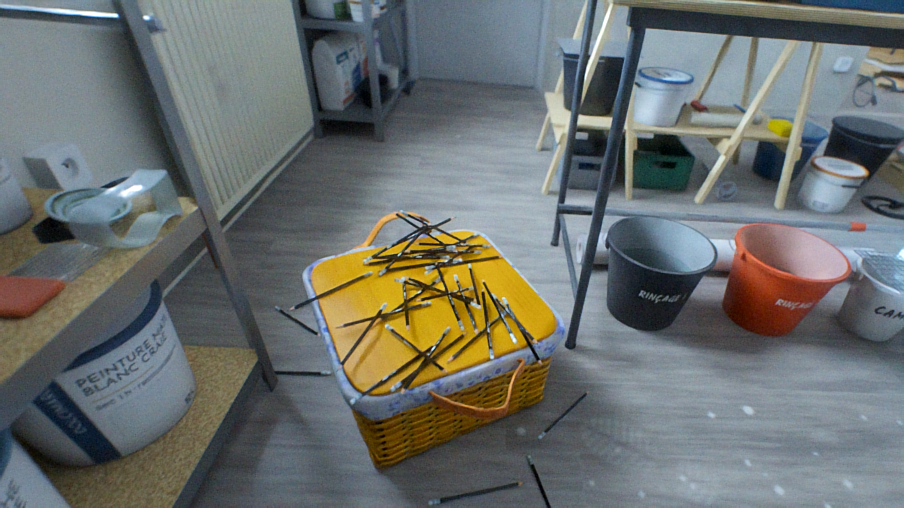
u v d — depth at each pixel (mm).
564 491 899
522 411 1042
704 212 1897
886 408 1128
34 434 686
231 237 1502
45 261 606
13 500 531
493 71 3130
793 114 3192
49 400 647
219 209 1306
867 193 2177
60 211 661
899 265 1301
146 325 717
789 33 758
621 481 925
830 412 1106
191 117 1166
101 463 758
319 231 1570
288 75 1685
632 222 1326
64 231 597
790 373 1200
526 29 2975
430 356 809
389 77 2493
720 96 3196
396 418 820
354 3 1934
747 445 1014
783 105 3238
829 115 3220
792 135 1794
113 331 680
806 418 1086
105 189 705
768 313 1248
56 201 665
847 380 1195
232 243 1476
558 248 1597
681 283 1149
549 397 1080
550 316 934
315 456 919
